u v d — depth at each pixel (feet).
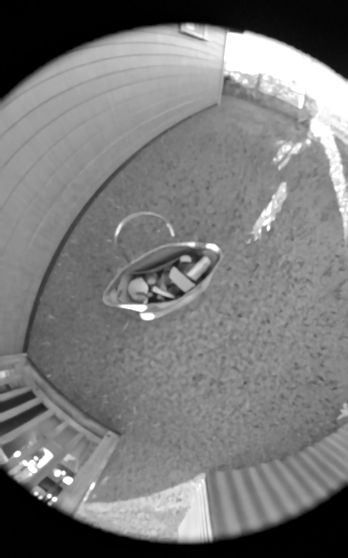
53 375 2.106
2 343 1.482
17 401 1.134
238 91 5.305
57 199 2.050
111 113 1.660
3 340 1.518
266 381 2.133
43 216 1.926
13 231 1.402
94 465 0.869
